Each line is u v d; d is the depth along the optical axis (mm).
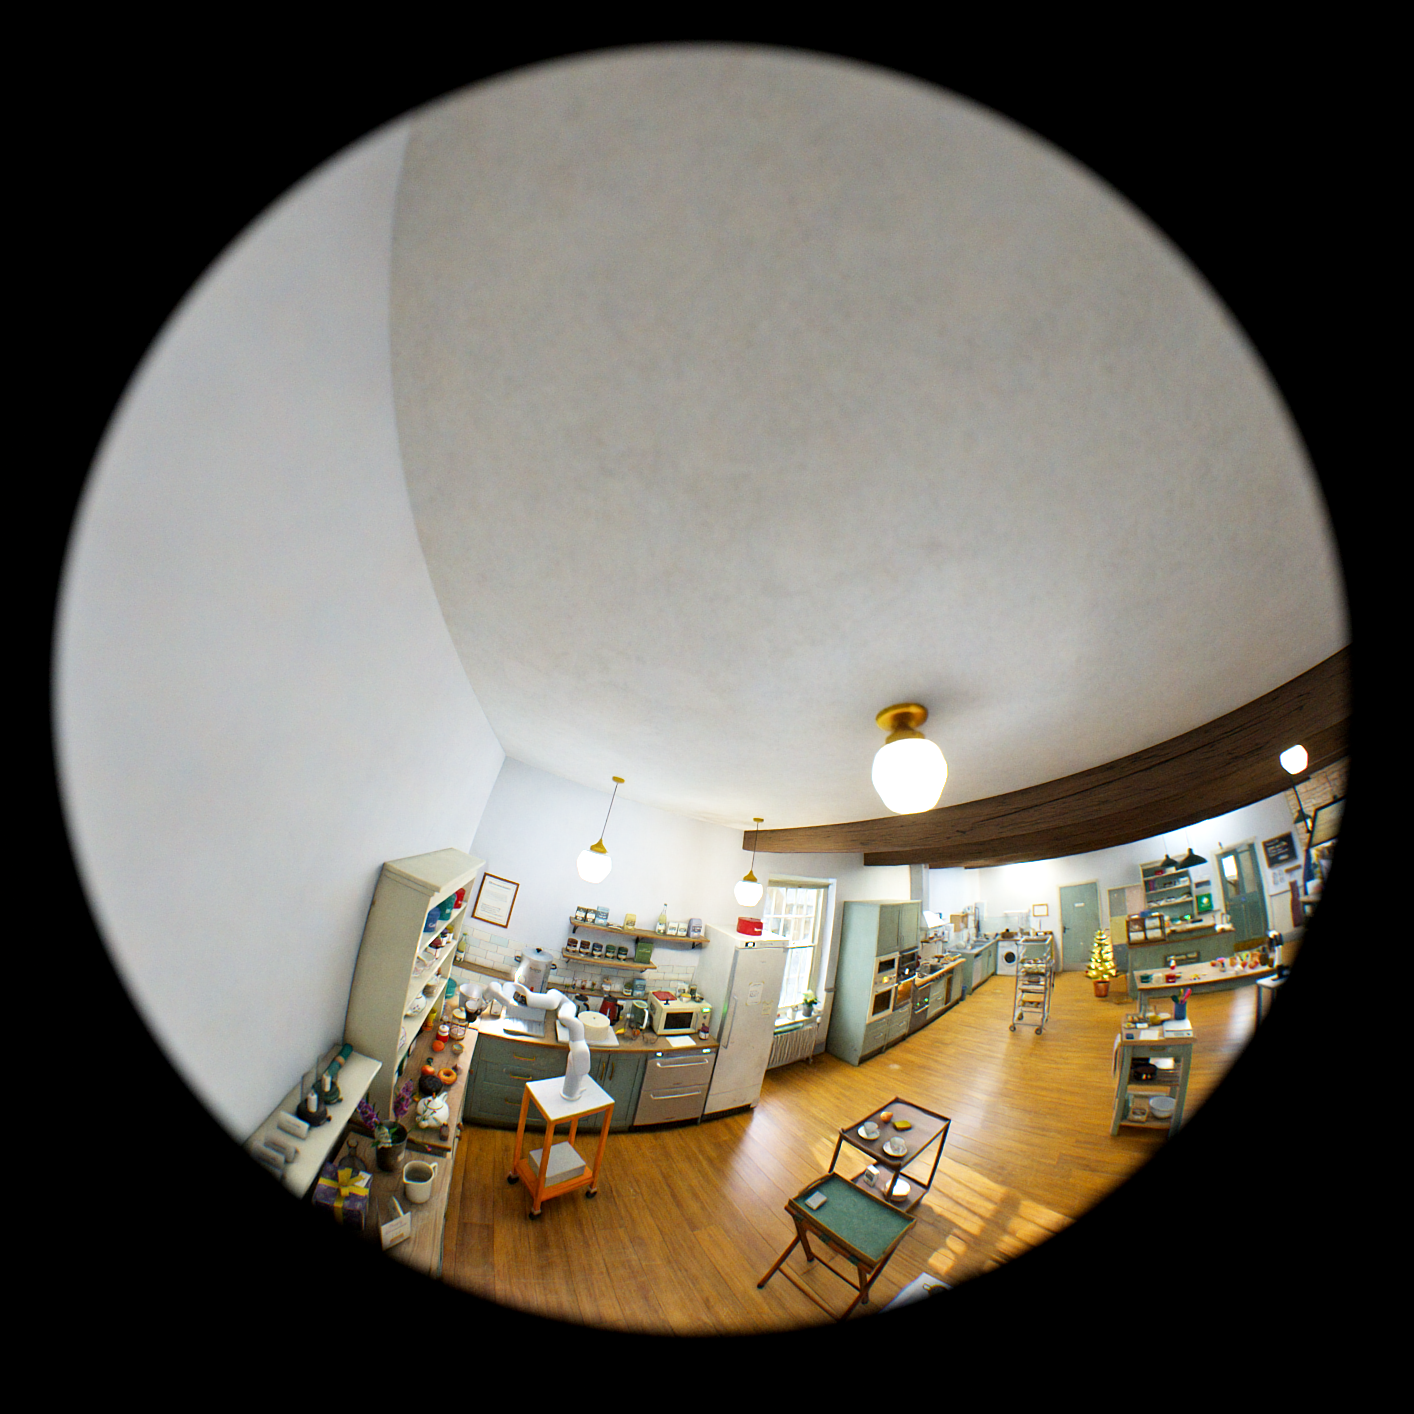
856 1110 1158
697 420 304
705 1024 1752
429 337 180
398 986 523
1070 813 830
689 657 734
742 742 1108
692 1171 639
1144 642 303
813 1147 815
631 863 2580
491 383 257
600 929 2040
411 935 645
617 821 2696
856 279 132
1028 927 3837
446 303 147
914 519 346
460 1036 854
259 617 190
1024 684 541
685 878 2740
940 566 392
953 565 382
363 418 217
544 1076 1001
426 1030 775
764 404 274
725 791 1791
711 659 724
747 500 389
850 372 219
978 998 2849
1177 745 436
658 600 592
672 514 429
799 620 567
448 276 117
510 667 959
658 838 2804
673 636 678
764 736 1032
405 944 617
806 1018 2403
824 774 1261
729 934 2262
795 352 215
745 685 791
